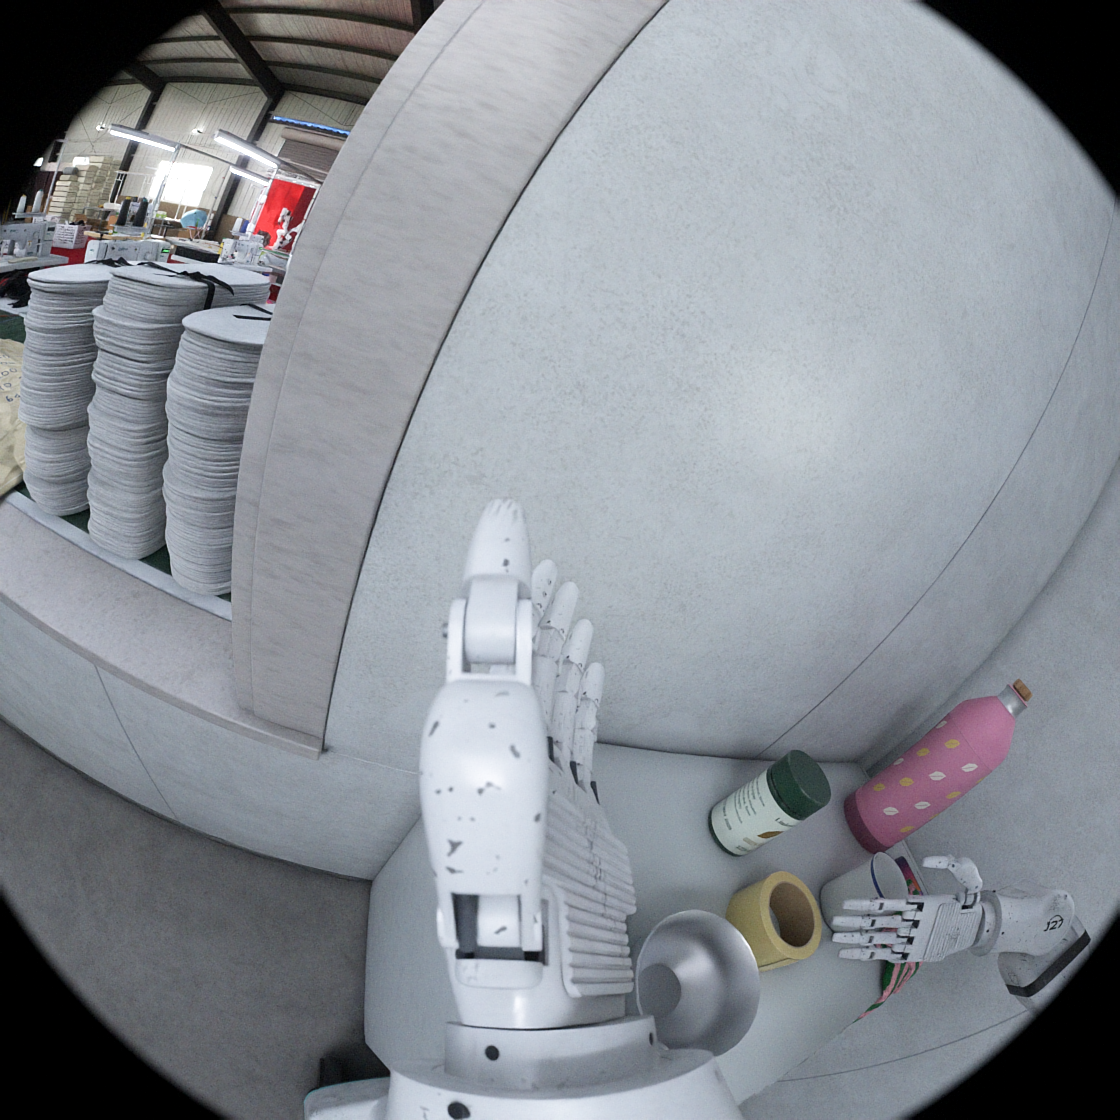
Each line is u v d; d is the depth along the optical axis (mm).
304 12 2170
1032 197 134
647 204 179
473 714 56
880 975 260
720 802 422
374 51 3748
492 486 267
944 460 300
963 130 116
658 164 165
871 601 393
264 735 361
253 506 246
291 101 5149
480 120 139
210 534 388
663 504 291
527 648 67
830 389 253
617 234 189
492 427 245
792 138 151
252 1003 379
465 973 52
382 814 526
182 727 378
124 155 3776
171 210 5774
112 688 328
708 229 189
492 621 68
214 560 409
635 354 230
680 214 183
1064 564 472
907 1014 326
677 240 192
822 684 471
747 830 363
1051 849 295
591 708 189
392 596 304
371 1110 197
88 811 441
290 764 431
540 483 270
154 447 352
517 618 69
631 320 218
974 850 447
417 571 295
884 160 151
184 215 5599
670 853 354
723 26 103
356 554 275
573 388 238
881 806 469
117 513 344
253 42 2683
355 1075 349
